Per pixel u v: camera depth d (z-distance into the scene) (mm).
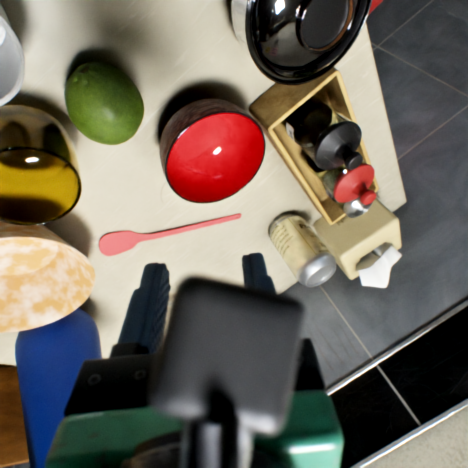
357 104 474
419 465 562
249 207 532
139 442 90
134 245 485
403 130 803
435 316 626
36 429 386
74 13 278
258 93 398
